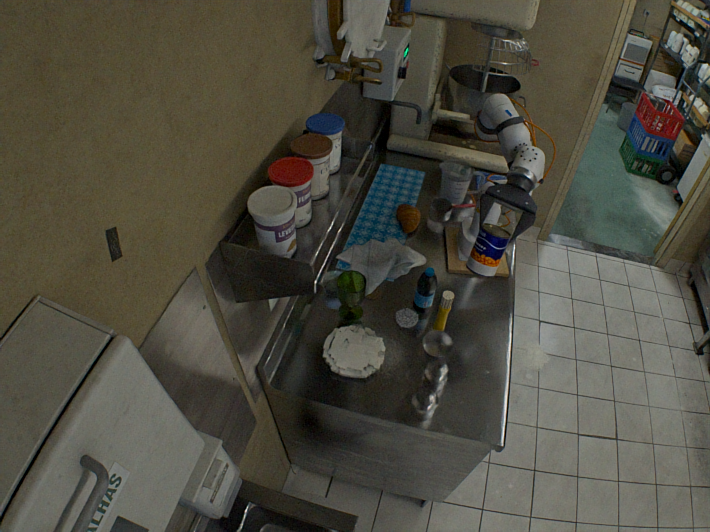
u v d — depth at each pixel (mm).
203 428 750
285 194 691
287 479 1555
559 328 2290
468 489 1636
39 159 317
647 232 2966
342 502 1576
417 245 1467
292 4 752
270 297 758
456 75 1868
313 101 1003
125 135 426
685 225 2410
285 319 1093
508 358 1154
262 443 1161
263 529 893
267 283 731
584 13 1828
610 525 1483
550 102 2190
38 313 318
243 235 773
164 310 574
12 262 305
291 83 850
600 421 1869
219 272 718
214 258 690
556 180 2498
